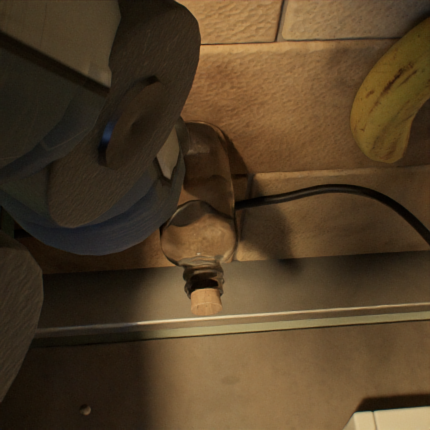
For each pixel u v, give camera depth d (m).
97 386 0.603
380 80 0.409
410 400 0.614
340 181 0.530
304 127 0.475
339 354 0.628
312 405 0.607
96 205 0.066
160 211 0.082
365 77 0.441
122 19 0.057
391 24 0.408
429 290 0.634
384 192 0.547
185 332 0.634
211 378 0.612
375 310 0.626
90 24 0.052
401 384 0.620
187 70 0.068
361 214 0.570
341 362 0.625
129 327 0.605
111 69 0.056
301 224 0.573
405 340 0.637
